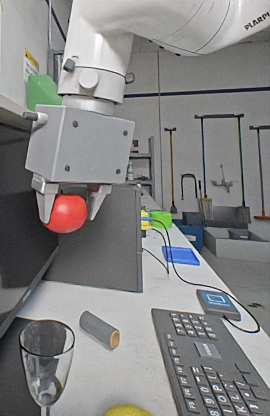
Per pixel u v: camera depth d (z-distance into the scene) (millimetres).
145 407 386
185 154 4156
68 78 282
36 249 554
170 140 4176
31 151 295
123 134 302
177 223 3793
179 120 4225
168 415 374
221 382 406
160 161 4239
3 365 447
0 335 371
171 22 222
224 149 4024
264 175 3860
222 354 468
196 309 639
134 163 4337
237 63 4091
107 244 743
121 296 698
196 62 4243
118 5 222
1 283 391
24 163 546
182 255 989
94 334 525
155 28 228
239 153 3968
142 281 712
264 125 3916
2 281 395
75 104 282
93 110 277
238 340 530
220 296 662
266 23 234
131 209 736
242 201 3899
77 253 762
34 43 1491
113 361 473
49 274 776
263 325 2016
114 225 743
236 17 246
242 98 4028
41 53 1624
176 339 506
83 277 751
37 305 653
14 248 449
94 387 419
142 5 206
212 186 4018
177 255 989
